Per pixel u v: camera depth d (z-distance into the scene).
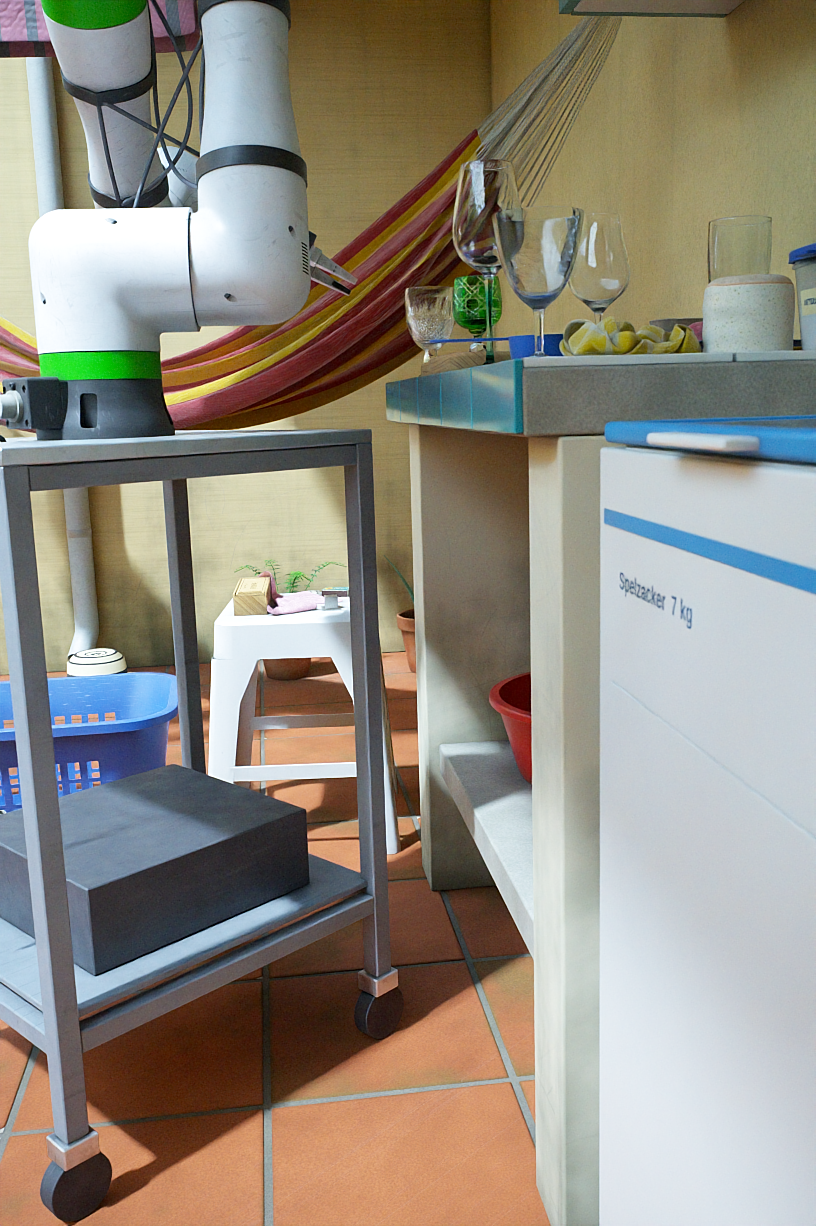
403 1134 1.266
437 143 3.451
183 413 2.408
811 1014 0.559
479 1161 1.217
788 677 0.568
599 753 0.981
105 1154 1.247
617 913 0.877
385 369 2.502
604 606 0.873
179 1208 1.159
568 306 2.731
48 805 1.068
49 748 1.063
